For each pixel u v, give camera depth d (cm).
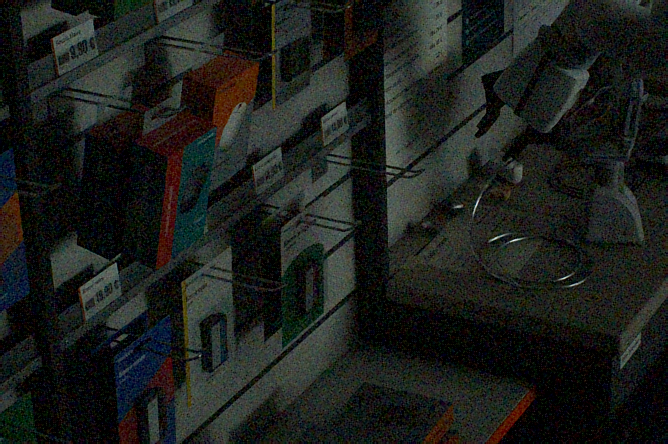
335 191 224.9
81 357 180.4
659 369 240.1
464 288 231.0
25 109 158.0
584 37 213.0
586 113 281.1
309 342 226.5
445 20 244.6
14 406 165.6
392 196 240.5
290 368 223.2
